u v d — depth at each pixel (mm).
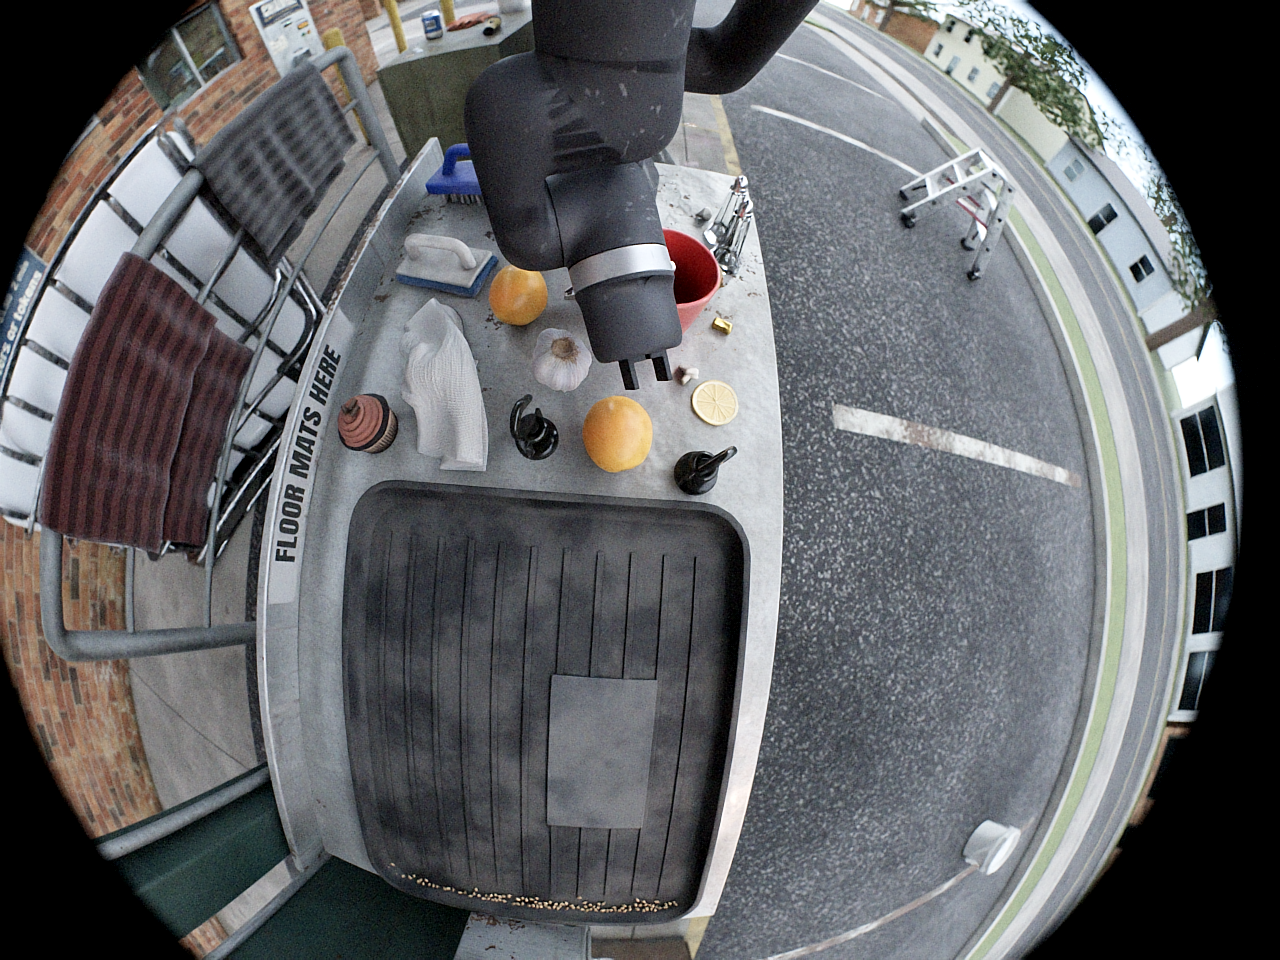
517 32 614
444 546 347
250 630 469
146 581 965
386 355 394
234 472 1039
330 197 1496
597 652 332
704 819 291
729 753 298
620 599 344
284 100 260
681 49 102
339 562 342
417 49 585
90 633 126
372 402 332
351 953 149
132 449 227
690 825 292
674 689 327
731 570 351
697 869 272
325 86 324
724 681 327
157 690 833
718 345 411
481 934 211
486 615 336
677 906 257
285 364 889
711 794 298
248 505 1090
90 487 153
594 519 359
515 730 312
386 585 335
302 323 908
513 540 352
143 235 154
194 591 1002
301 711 299
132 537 226
